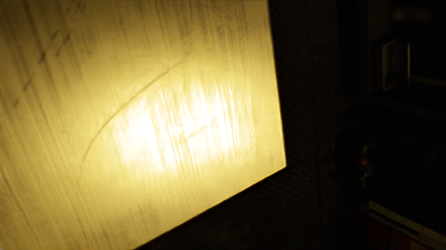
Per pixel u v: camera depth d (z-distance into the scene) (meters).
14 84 0.142
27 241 0.162
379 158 1.561
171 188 0.200
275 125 0.233
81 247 0.178
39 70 0.146
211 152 0.209
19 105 0.145
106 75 0.163
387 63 1.524
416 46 1.505
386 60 1.514
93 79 0.160
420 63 1.560
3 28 0.135
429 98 1.651
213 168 0.213
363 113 1.659
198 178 0.209
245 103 0.214
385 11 1.429
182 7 0.175
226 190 0.224
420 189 1.432
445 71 1.583
